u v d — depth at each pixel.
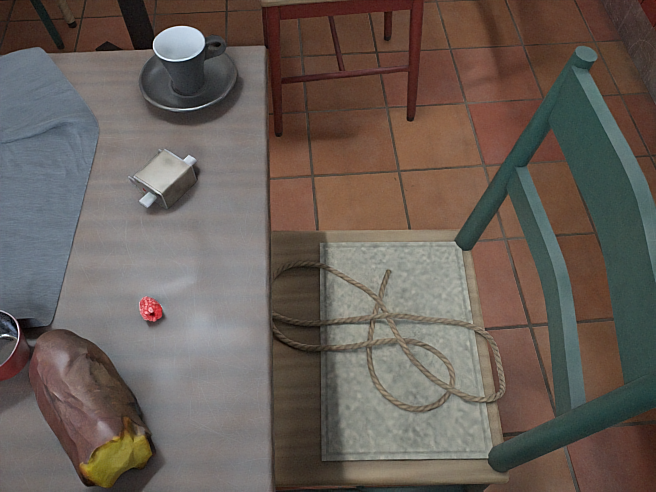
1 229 0.621
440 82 1.804
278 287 0.910
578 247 1.492
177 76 0.692
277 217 1.532
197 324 0.567
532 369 1.320
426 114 1.732
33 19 1.944
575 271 1.455
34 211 0.634
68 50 1.863
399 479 0.764
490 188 0.821
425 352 0.851
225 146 0.687
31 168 0.665
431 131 1.697
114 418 0.469
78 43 1.881
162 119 0.709
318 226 1.520
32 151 0.678
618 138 0.568
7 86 0.734
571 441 0.602
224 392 0.532
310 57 1.858
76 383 0.479
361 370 0.836
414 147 1.664
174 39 0.701
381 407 0.808
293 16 1.353
